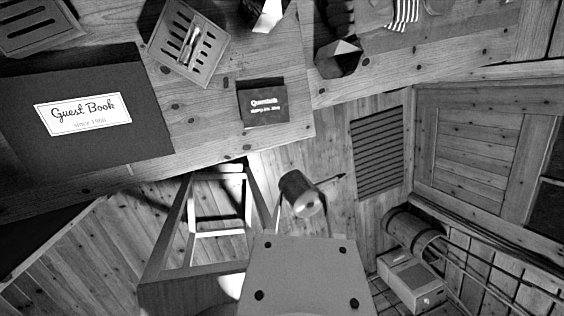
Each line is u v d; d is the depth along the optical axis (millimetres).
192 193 1197
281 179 288
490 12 593
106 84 338
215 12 368
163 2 345
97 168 374
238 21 382
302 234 1704
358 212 1798
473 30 597
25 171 367
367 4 468
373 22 486
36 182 355
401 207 1928
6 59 316
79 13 322
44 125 334
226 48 391
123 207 1249
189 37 293
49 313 1335
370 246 1986
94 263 1310
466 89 1241
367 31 494
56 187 388
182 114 407
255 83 425
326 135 1469
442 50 590
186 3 353
